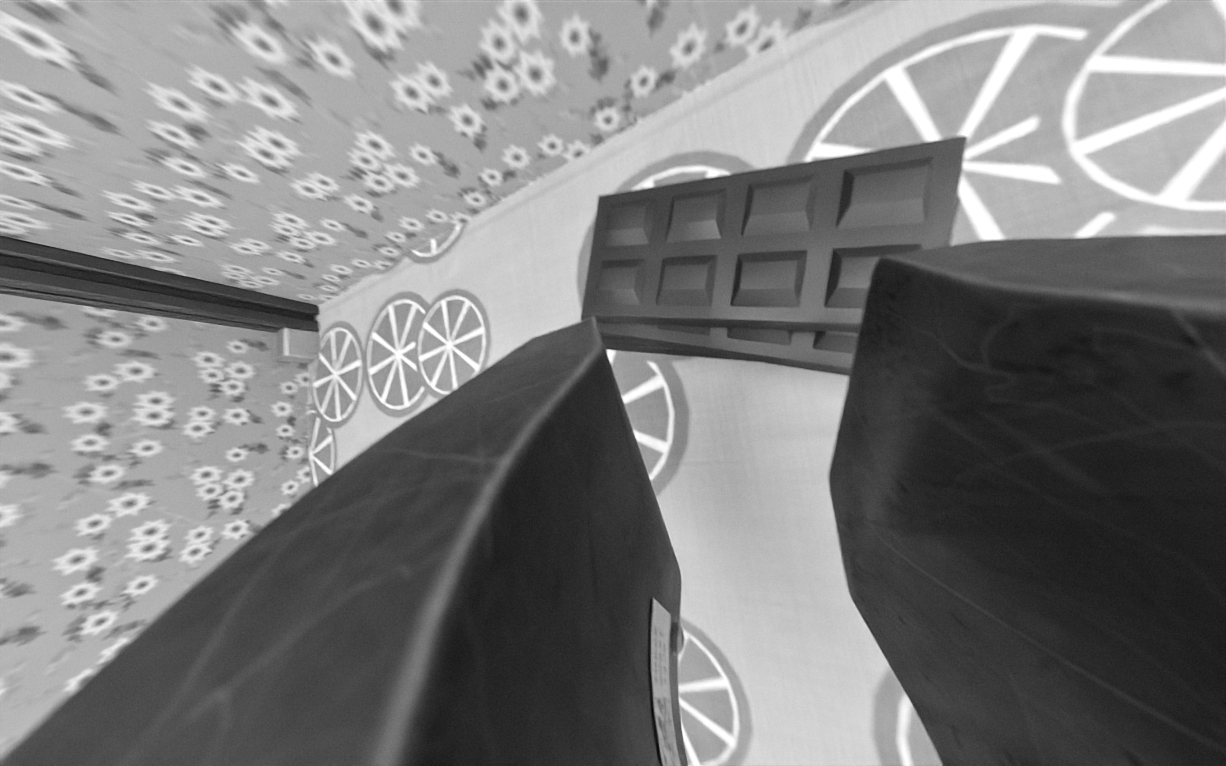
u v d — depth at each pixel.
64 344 0.218
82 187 0.167
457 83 0.140
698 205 0.124
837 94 0.130
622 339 0.151
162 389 0.251
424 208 0.213
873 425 0.051
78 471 0.215
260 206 0.194
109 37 0.112
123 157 0.154
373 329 0.281
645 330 0.143
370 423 0.277
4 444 0.195
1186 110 0.091
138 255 0.223
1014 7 0.108
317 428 0.320
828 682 0.122
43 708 0.193
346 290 0.306
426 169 0.183
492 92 0.146
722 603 0.141
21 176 0.157
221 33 0.115
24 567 0.194
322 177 0.179
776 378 0.135
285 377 0.319
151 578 0.233
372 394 0.277
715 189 0.125
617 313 0.141
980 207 0.109
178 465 0.252
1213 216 0.088
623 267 0.137
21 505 0.197
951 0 0.115
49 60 0.116
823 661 0.123
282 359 0.311
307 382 0.334
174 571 0.242
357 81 0.135
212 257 0.235
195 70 0.124
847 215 0.103
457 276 0.233
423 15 0.117
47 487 0.205
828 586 0.124
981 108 0.110
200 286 0.259
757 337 0.121
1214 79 0.089
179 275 0.250
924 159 0.096
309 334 0.320
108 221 0.191
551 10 0.120
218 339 0.282
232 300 0.278
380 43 0.123
